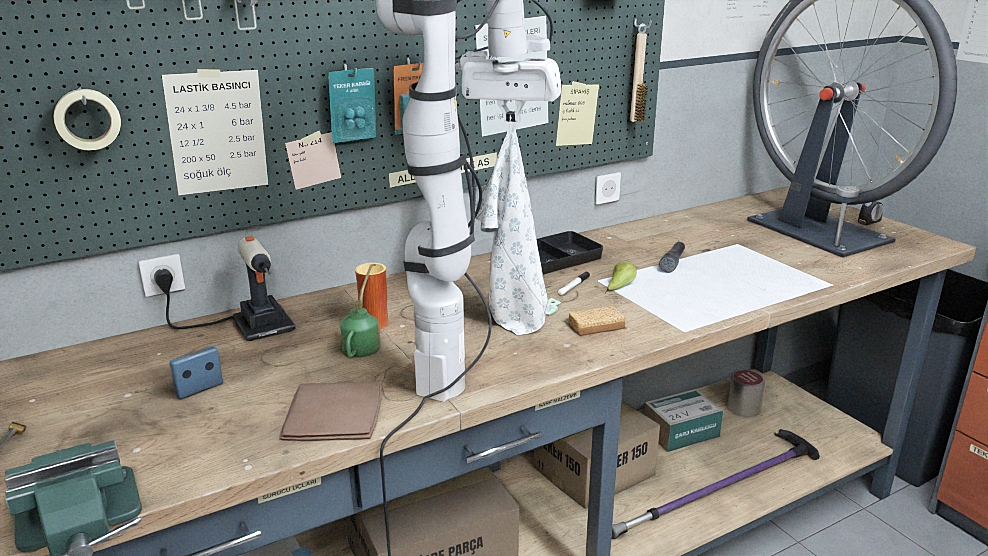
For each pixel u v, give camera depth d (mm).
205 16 1567
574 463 2180
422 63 1787
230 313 1817
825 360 3172
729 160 2486
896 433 2418
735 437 2505
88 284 1661
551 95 1503
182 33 1557
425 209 2002
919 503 2508
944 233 2692
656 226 2319
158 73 1561
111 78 1523
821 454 2422
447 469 1520
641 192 2349
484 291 1916
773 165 2597
